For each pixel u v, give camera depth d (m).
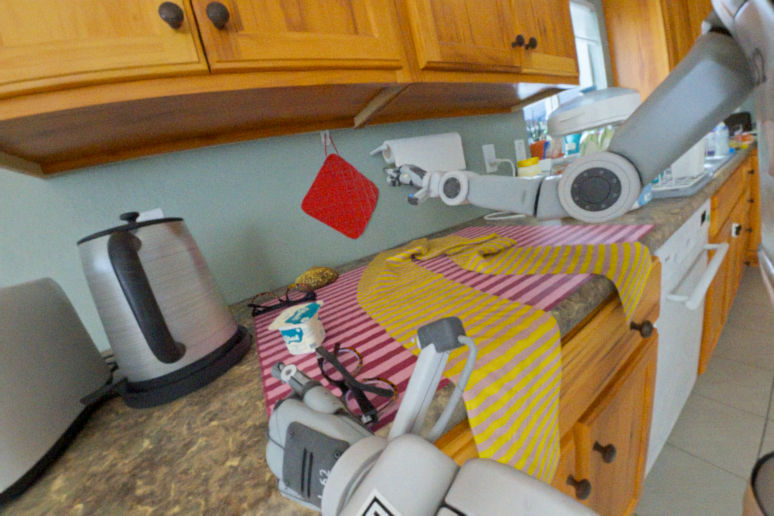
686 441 0.840
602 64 1.563
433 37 0.545
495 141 1.118
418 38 0.534
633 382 0.468
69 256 0.527
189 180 0.626
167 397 0.306
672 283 0.605
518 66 0.682
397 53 0.508
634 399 0.506
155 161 0.590
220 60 0.372
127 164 0.564
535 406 0.278
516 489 0.060
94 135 0.445
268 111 0.579
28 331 0.262
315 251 0.792
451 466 0.087
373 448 0.107
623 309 0.373
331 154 0.765
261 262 0.723
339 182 0.777
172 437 0.248
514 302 0.346
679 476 0.750
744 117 1.759
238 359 0.372
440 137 0.837
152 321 0.258
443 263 0.596
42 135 0.382
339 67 0.469
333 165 0.769
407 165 0.522
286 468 0.127
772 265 0.140
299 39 0.421
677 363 0.722
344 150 0.807
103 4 0.302
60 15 0.282
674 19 1.393
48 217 0.504
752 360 1.031
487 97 0.888
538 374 0.276
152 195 0.593
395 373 0.270
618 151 0.260
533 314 0.306
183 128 0.539
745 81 0.176
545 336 0.282
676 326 0.667
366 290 0.535
